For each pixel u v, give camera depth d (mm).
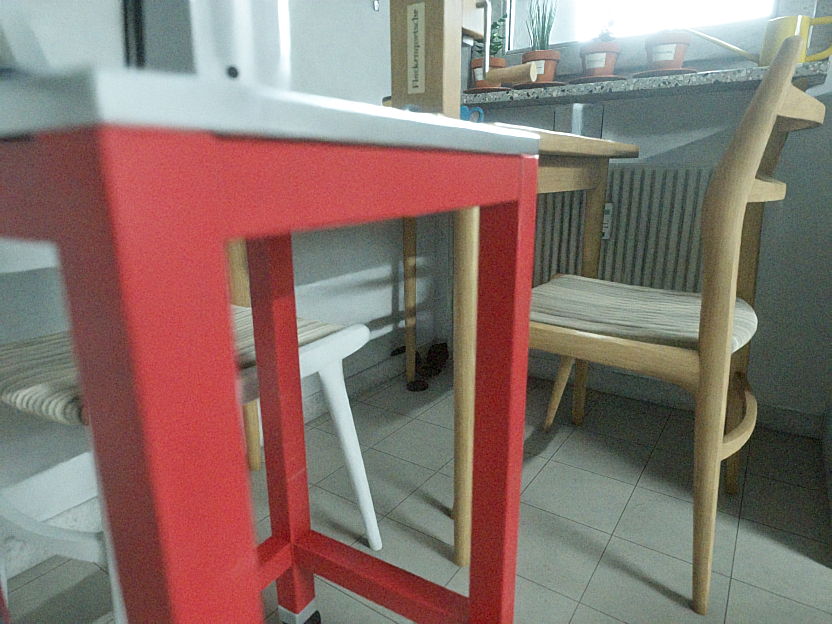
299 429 678
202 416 185
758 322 1409
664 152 1445
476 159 353
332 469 1251
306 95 1328
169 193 163
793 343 1375
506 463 496
